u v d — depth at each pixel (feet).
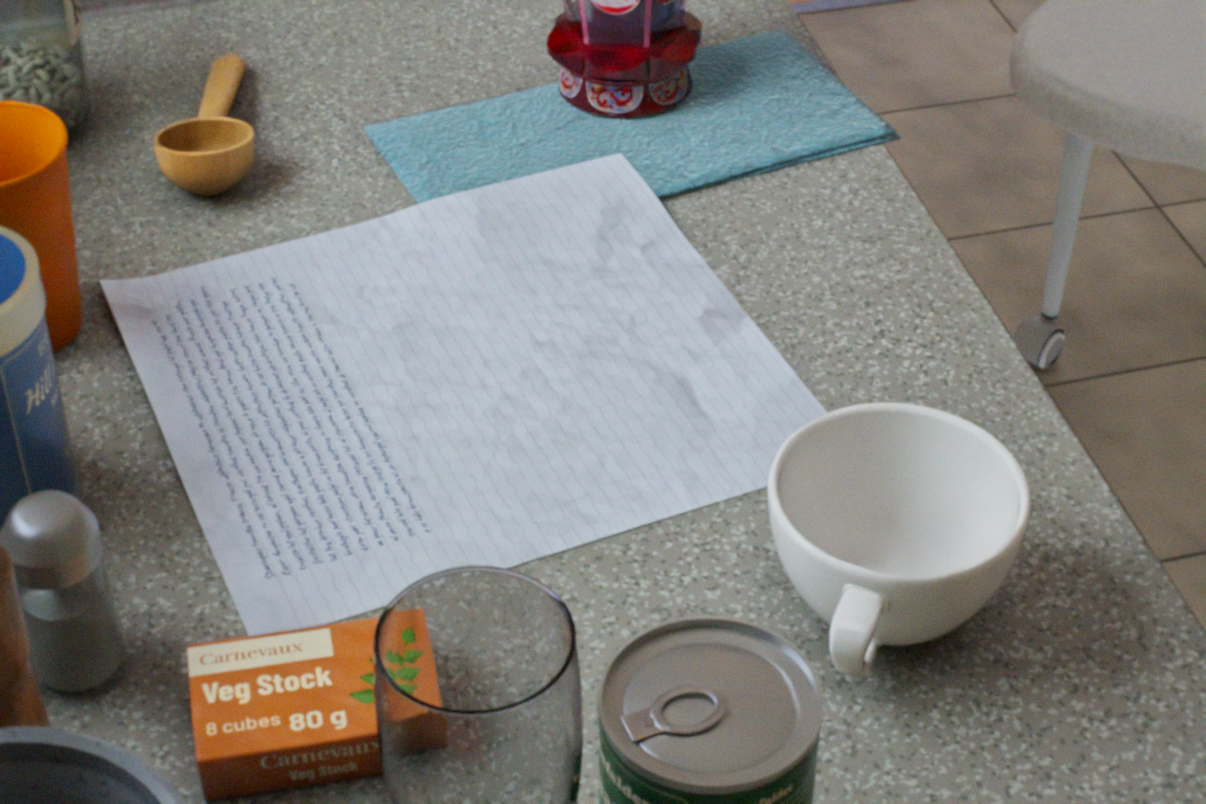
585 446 3.072
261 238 3.467
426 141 3.674
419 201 3.544
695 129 3.715
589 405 3.143
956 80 9.601
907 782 2.596
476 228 3.469
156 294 3.342
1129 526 2.955
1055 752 2.634
